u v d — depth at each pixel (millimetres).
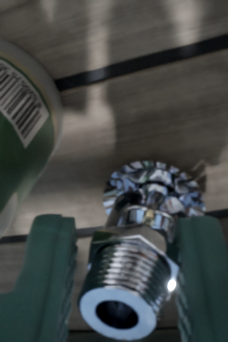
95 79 147
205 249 119
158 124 145
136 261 120
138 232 124
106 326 122
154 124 145
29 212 180
